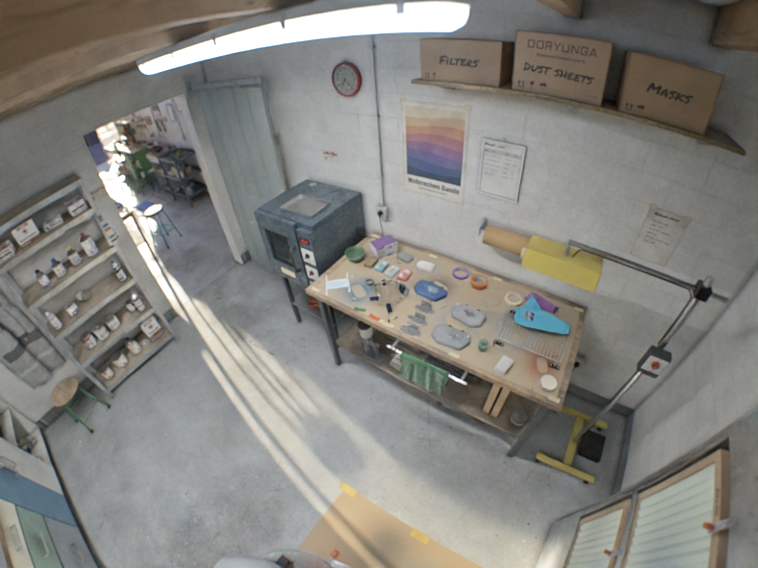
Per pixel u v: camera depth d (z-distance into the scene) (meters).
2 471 1.199
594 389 2.119
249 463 2.069
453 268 2.152
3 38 0.266
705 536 0.504
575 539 1.220
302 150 2.451
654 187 1.215
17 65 0.300
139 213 5.298
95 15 0.363
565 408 2.133
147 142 5.861
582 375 2.120
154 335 2.806
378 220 2.440
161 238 4.500
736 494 0.467
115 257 2.473
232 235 3.556
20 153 1.552
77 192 2.017
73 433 2.146
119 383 2.574
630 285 1.551
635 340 1.701
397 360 2.350
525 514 1.692
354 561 1.578
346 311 1.948
